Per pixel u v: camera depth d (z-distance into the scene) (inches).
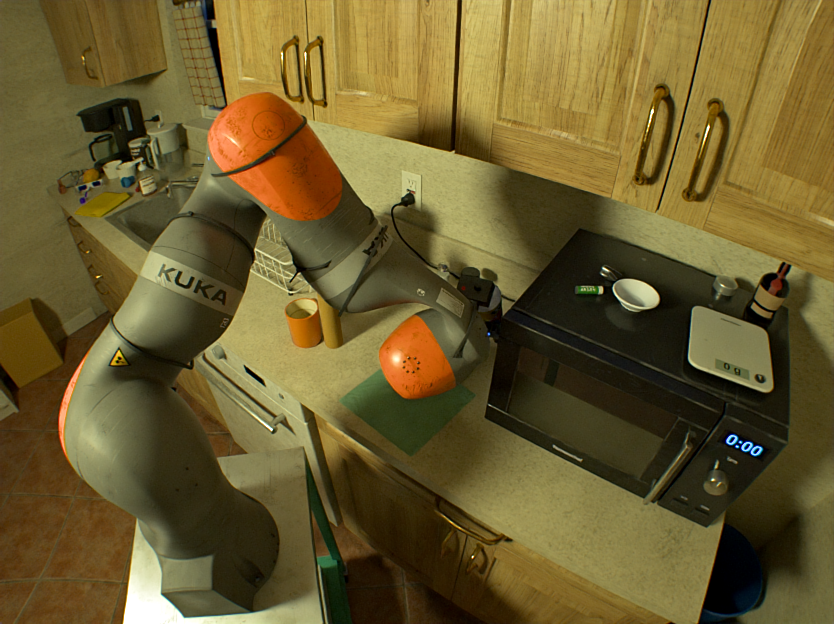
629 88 21.54
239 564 25.48
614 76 21.55
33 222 76.72
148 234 69.95
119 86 81.95
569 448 31.37
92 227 61.32
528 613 39.38
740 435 22.19
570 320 28.61
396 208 54.16
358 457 41.37
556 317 28.82
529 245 45.69
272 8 32.38
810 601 31.80
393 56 28.66
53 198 74.75
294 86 35.45
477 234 48.96
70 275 88.32
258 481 33.45
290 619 25.11
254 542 26.58
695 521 27.36
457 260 51.56
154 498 17.27
